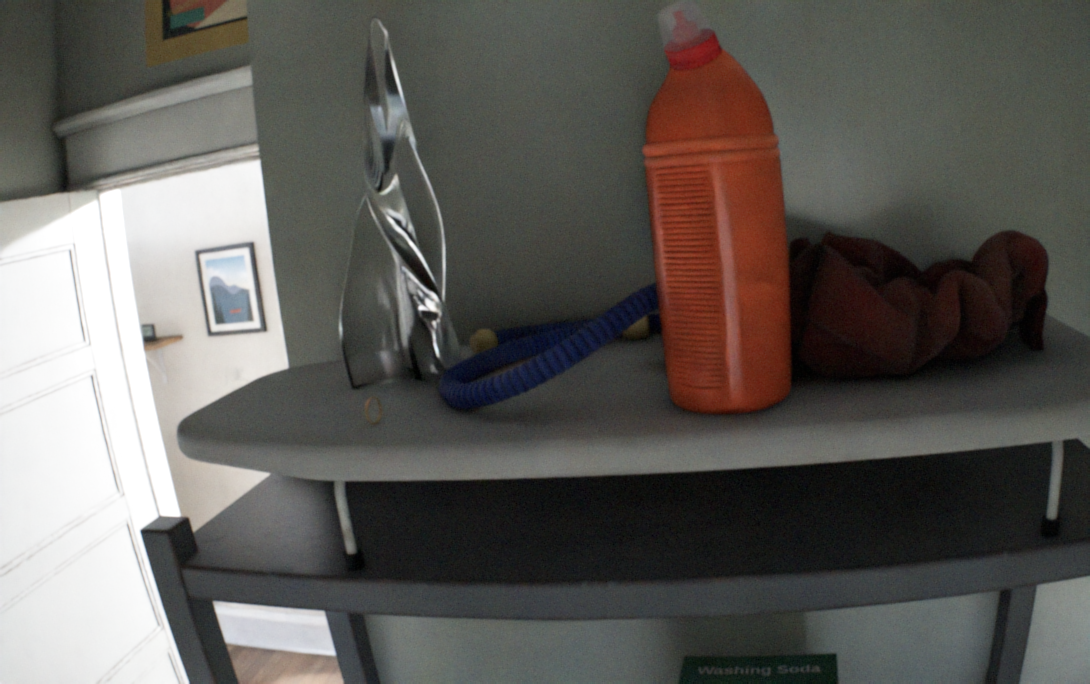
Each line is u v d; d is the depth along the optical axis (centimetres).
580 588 51.8
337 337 82.6
